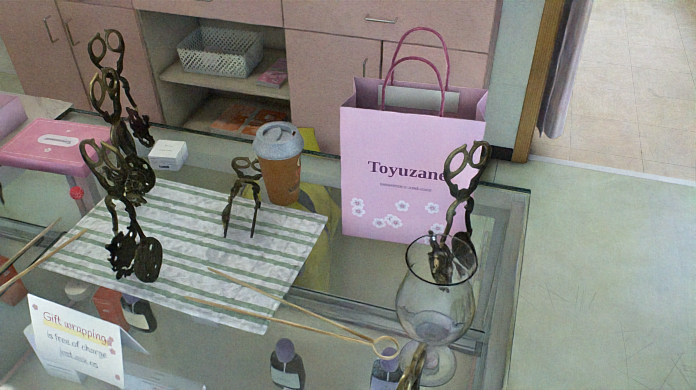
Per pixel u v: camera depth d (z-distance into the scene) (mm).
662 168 2504
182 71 2401
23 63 2510
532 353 1793
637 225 2231
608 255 2110
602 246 2146
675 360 1769
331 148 2283
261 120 2592
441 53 1898
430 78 1965
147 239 758
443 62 1915
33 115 1139
